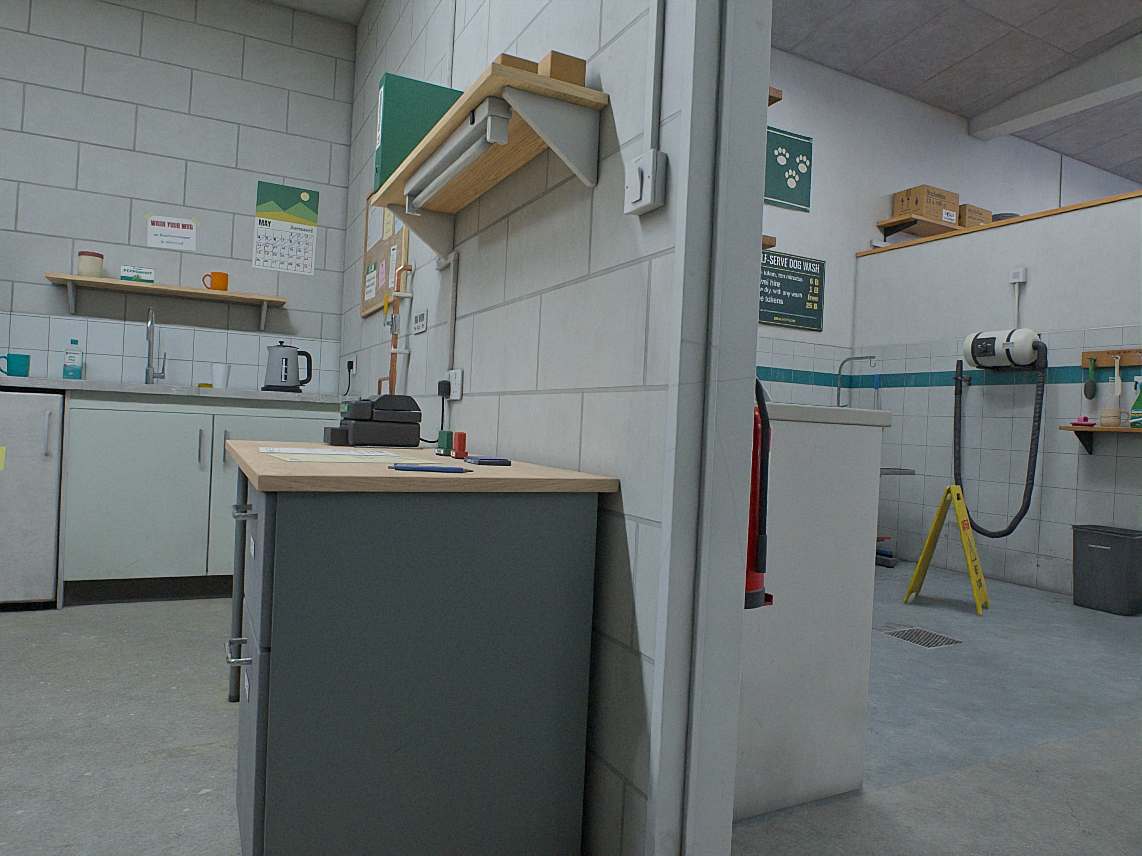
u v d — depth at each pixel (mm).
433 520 1212
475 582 1248
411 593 1199
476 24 2182
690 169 1194
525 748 1297
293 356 3480
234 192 3724
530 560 1292
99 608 2979
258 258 3780
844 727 1739
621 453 1347
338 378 3968
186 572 3128
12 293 3316
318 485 1110
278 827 1114
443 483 1198
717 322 1208
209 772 1690
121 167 3497
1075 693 2513
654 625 1230
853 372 5657
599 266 1449
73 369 3346
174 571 3107
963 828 1600
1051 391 4327
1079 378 4189
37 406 2852
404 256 2763
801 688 1673
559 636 1321
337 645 1148
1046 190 6779
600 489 1329
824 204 5527
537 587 1300
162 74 3563
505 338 1869
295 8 3822
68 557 2933
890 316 5387
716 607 1240
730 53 1208
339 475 1125
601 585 1391
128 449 3020
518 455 1765
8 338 3305
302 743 1127
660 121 1277
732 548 1252
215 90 3671
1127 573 3708
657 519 1235
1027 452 4440
